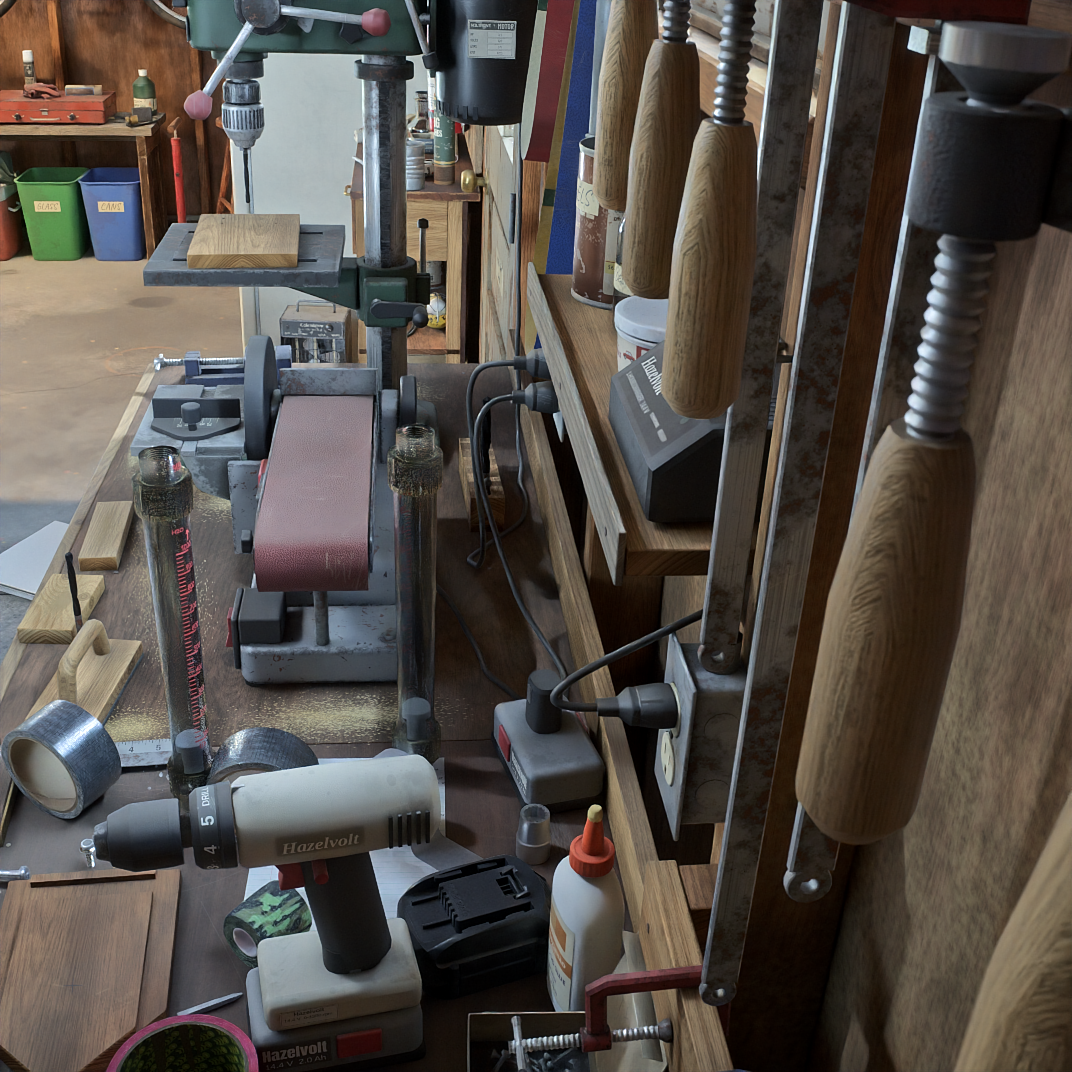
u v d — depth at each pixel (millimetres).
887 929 763
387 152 1625
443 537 1603
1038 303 575
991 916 625
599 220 1108
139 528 1590
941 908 685
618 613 1433
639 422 795
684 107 408
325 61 3841
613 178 496
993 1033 166
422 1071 887
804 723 759
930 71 341
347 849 795
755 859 579
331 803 784
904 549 214
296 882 822
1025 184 184
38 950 944
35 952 942
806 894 482
